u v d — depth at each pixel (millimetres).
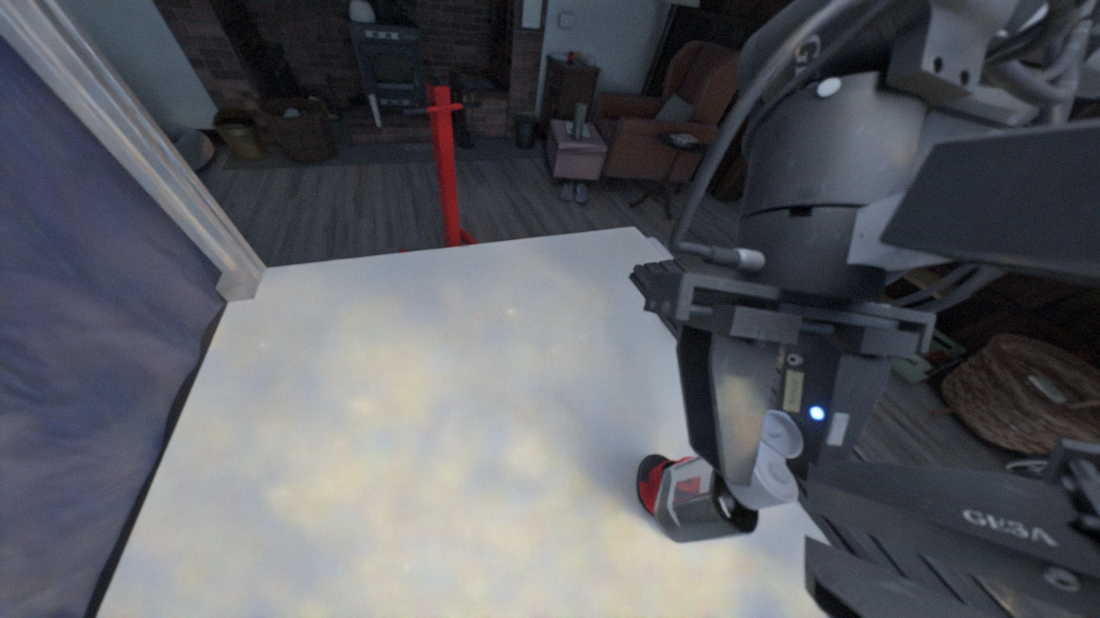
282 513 319
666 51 3175
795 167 130
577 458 389
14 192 264
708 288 126
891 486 129
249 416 379
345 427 383
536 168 2942
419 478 355
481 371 457
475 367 460
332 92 3182
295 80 2783
